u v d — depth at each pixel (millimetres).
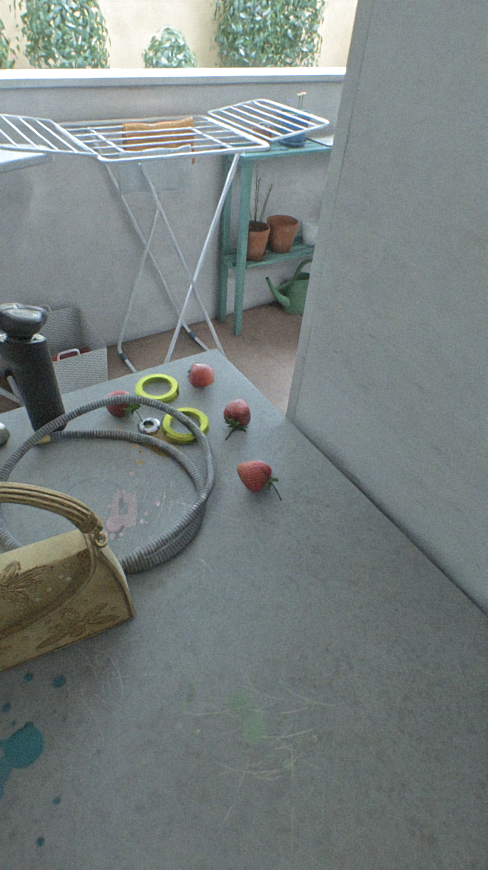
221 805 318
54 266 1854
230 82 1776
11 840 298
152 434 566
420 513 479
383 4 333
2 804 311
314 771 335
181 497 503
